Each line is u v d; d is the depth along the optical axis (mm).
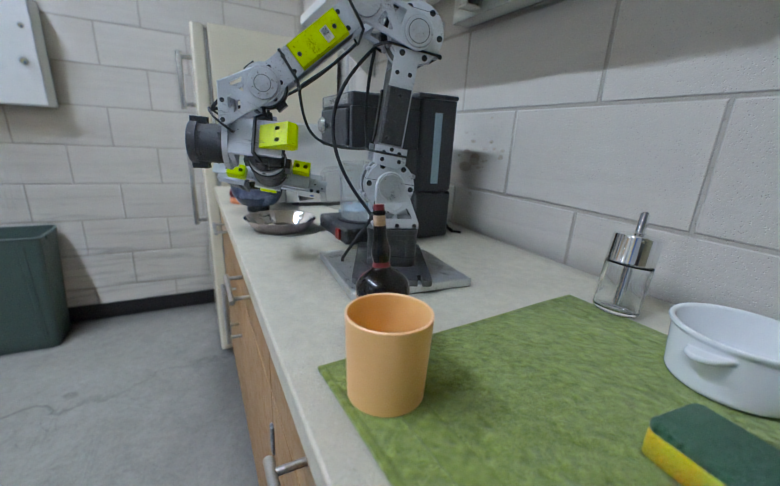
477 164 986
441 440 292
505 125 885
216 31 1484
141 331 2081
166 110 2052
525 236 863
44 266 1768
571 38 714
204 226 2316
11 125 1780
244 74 495
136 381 1673
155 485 1193
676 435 267
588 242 723
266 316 482
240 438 1394
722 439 266
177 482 1207
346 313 313
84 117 1898
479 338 448
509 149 881
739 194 514
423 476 260
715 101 528
